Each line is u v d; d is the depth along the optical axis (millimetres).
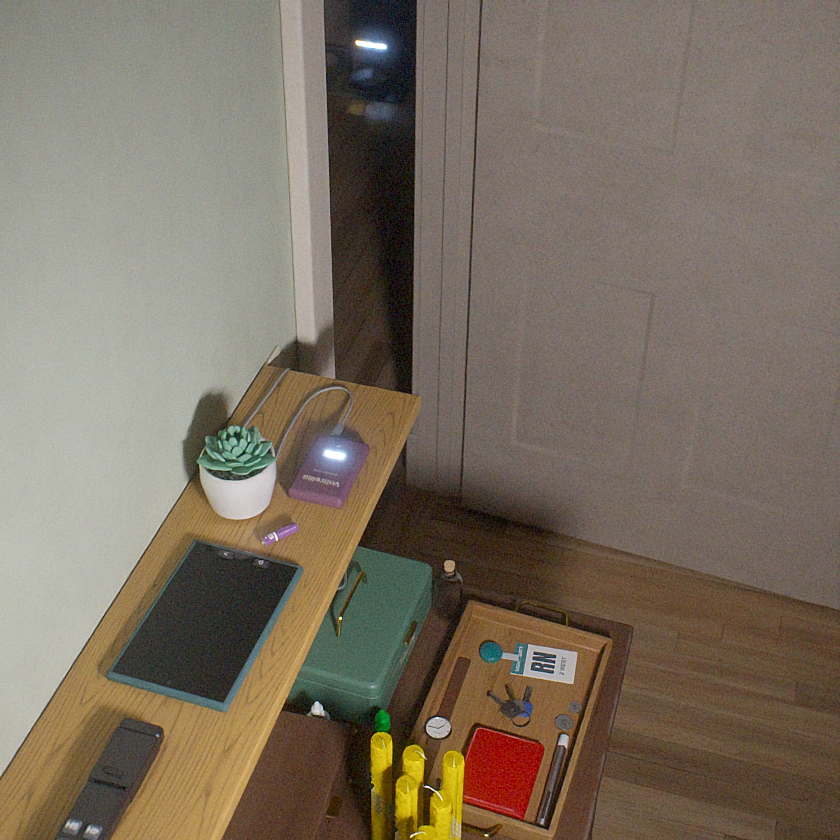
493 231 2889
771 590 3176
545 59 2636
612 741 2855
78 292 1258
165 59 1345
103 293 1306
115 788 1255
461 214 2941
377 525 3333
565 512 3264
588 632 1954
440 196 2930
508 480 3270
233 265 1617
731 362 2868
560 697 1892
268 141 1655
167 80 1358
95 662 1391
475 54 2720
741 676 2996
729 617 3128
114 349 1351
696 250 2747
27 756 1303
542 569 3230
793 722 2905
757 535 3100
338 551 1517
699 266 2765
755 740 2866
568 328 2964
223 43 1474
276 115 1666
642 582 3206
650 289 2835
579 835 1733
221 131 1511
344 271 4193
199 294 1533
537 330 2997
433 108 2814
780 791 2772
